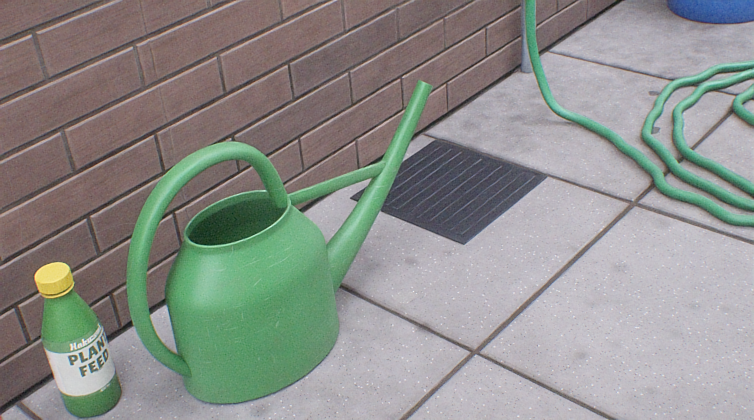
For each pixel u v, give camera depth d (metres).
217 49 1.209
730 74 1.680
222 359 1.057
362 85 1.453
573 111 1.621
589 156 1.489
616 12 1.971
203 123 1.230
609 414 1.031
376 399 1.081
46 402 1.132
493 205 1.389
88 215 1.140
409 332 1.174
